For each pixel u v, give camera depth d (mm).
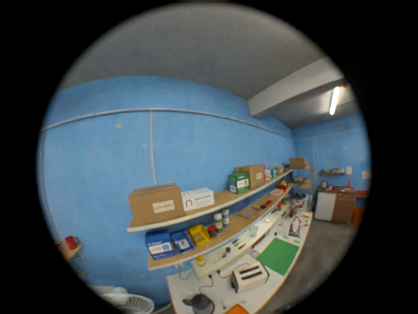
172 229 629
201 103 796
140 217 348
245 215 829
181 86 708
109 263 329
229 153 909
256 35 234
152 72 539
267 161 1267
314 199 1745
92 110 367
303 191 2113
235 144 955
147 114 584
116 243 411
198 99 783
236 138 969
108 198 440
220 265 580
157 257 389
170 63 497
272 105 836
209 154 806
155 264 349
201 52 432
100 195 412
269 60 430
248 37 267
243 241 837
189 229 640
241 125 1027
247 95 1019
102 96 393
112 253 372
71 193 284
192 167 732
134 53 299
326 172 1383
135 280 389
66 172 271
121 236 443
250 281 344
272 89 762
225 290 381
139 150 562
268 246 749
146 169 580
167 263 370
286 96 653
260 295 256
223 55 463
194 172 738
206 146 797
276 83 689
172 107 672
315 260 508
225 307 225
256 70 585
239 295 309
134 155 545
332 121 1055
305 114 1257
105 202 426
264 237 903
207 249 489
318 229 1049
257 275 398
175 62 498
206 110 816
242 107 1077
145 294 374
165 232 483
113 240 405
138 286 379
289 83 562
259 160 1156
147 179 580
